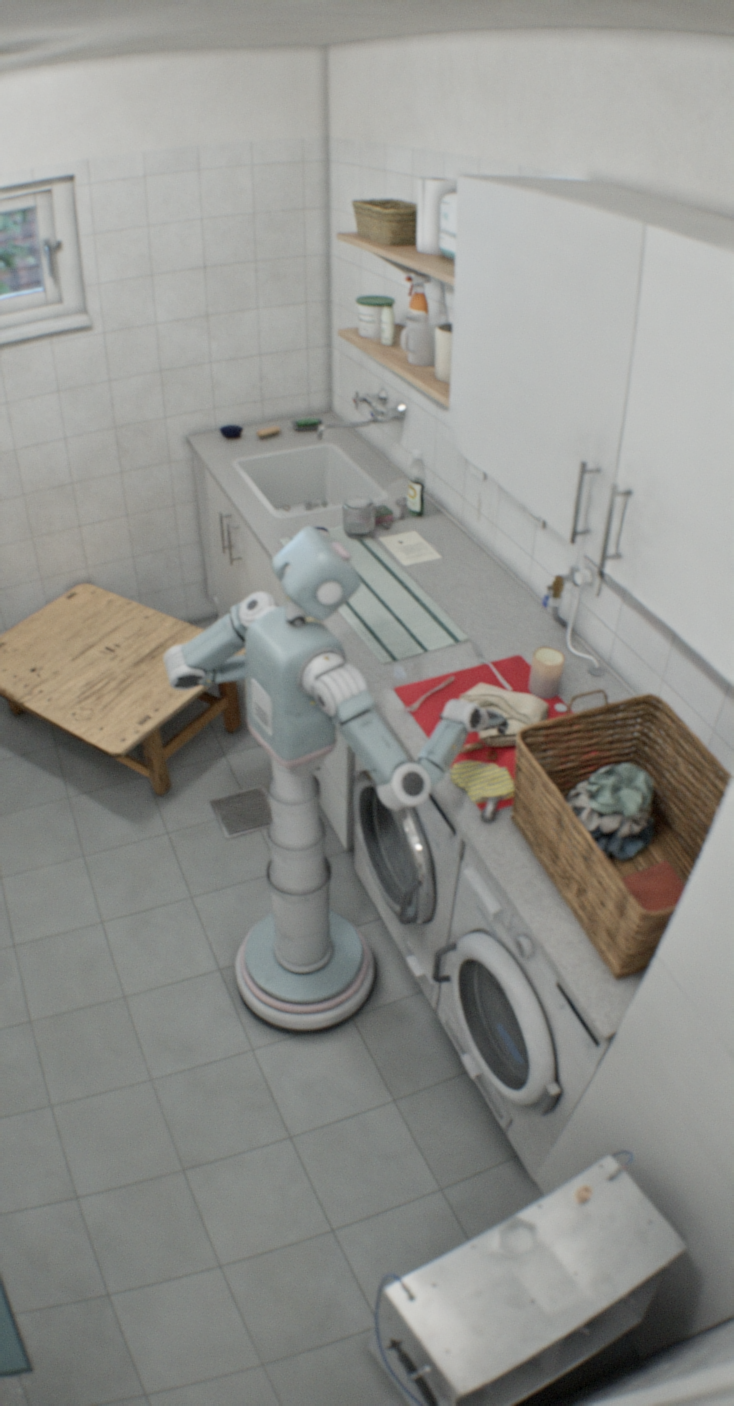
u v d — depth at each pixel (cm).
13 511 333.0
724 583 127.5
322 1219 197.0
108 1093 225.1
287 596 164.7
